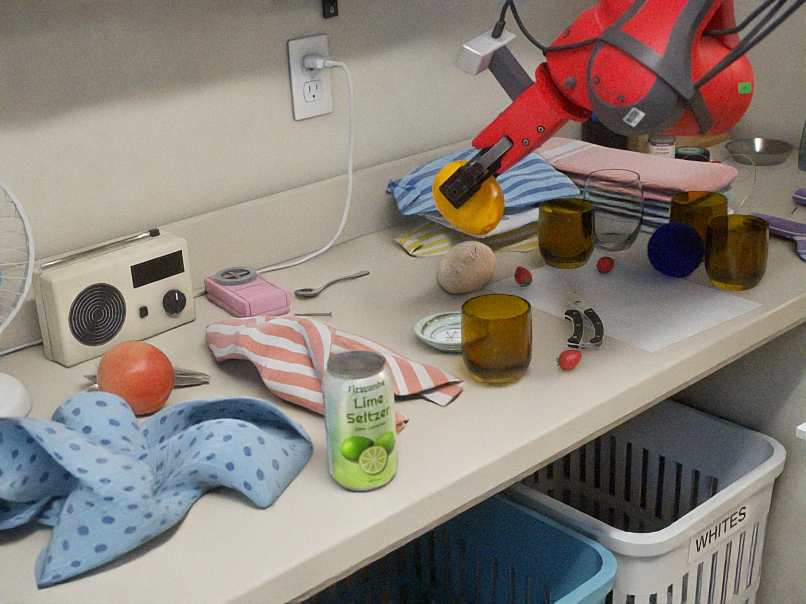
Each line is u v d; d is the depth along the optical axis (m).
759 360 1.762
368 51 1.720
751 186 1.917
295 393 1.220
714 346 1.350
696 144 2.137
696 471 1.921
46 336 1.383
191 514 1.053
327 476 1.104
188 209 1.576
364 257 1.687
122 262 1.386
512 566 1.651
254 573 0.962
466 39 1.851
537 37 1.963
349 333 1.345
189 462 1.061
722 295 1.478
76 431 1.023
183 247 1.445
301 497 1.071
